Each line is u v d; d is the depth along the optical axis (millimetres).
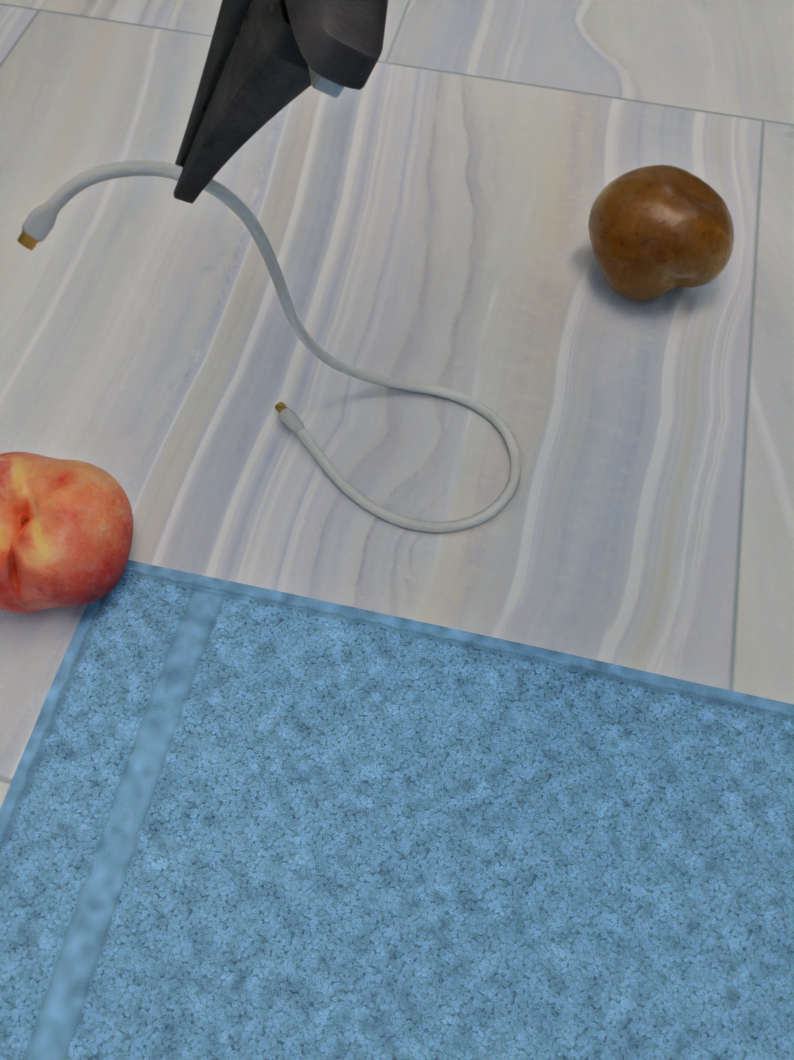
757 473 540
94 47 730
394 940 414
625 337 590
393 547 515
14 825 436
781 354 584
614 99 704
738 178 663
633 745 457
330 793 445
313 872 427
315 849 432
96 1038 394
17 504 446
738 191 656
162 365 576
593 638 489
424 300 604
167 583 499
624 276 571
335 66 277
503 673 475
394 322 594
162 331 589
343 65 278
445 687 471
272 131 683
